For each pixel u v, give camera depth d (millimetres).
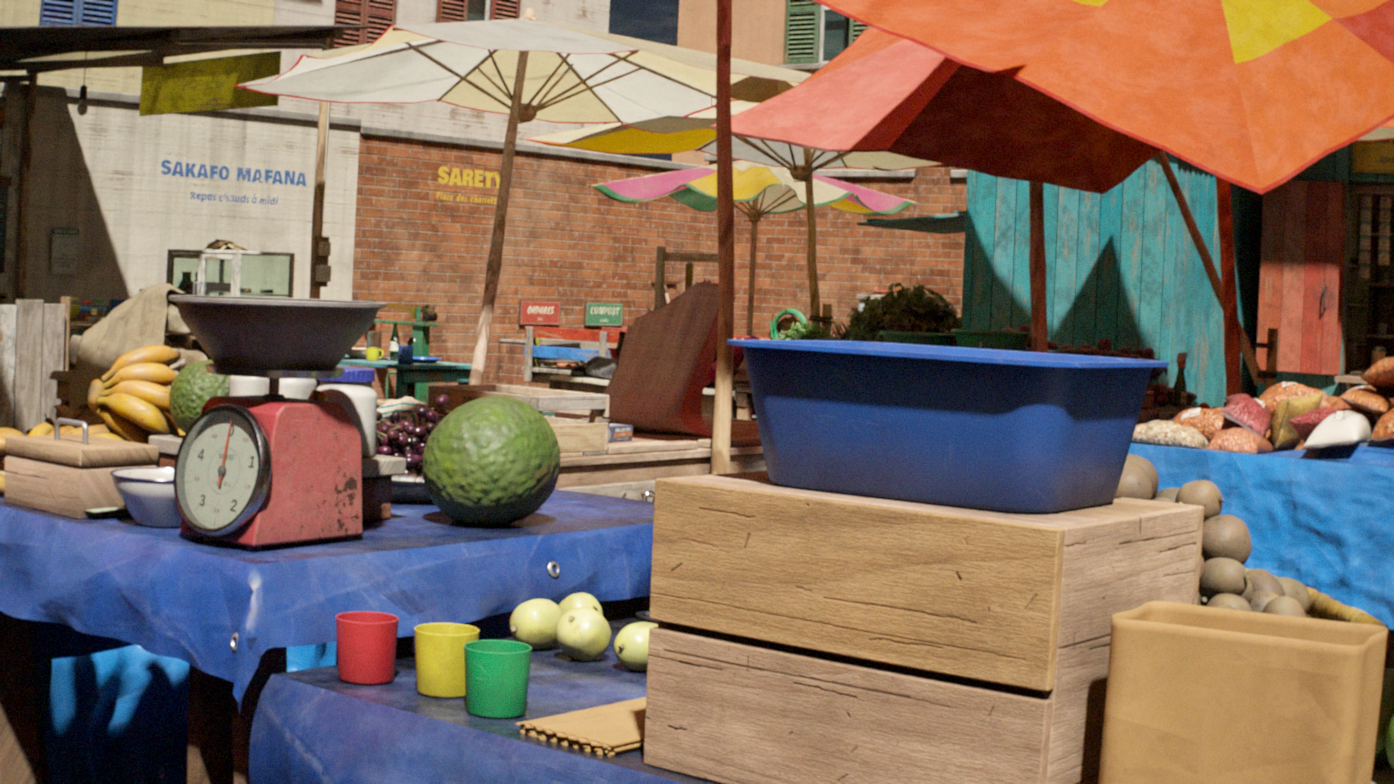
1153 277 9900
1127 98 5625
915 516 1551
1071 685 1503
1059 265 10249
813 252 9974
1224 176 5265
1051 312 10284
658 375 5768
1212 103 5490
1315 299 10245
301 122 13247
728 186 5258
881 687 1574
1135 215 9958
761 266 17151
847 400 1638
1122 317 10017
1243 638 1409
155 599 2127
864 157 10973
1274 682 1395
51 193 11599
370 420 2460
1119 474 1656
